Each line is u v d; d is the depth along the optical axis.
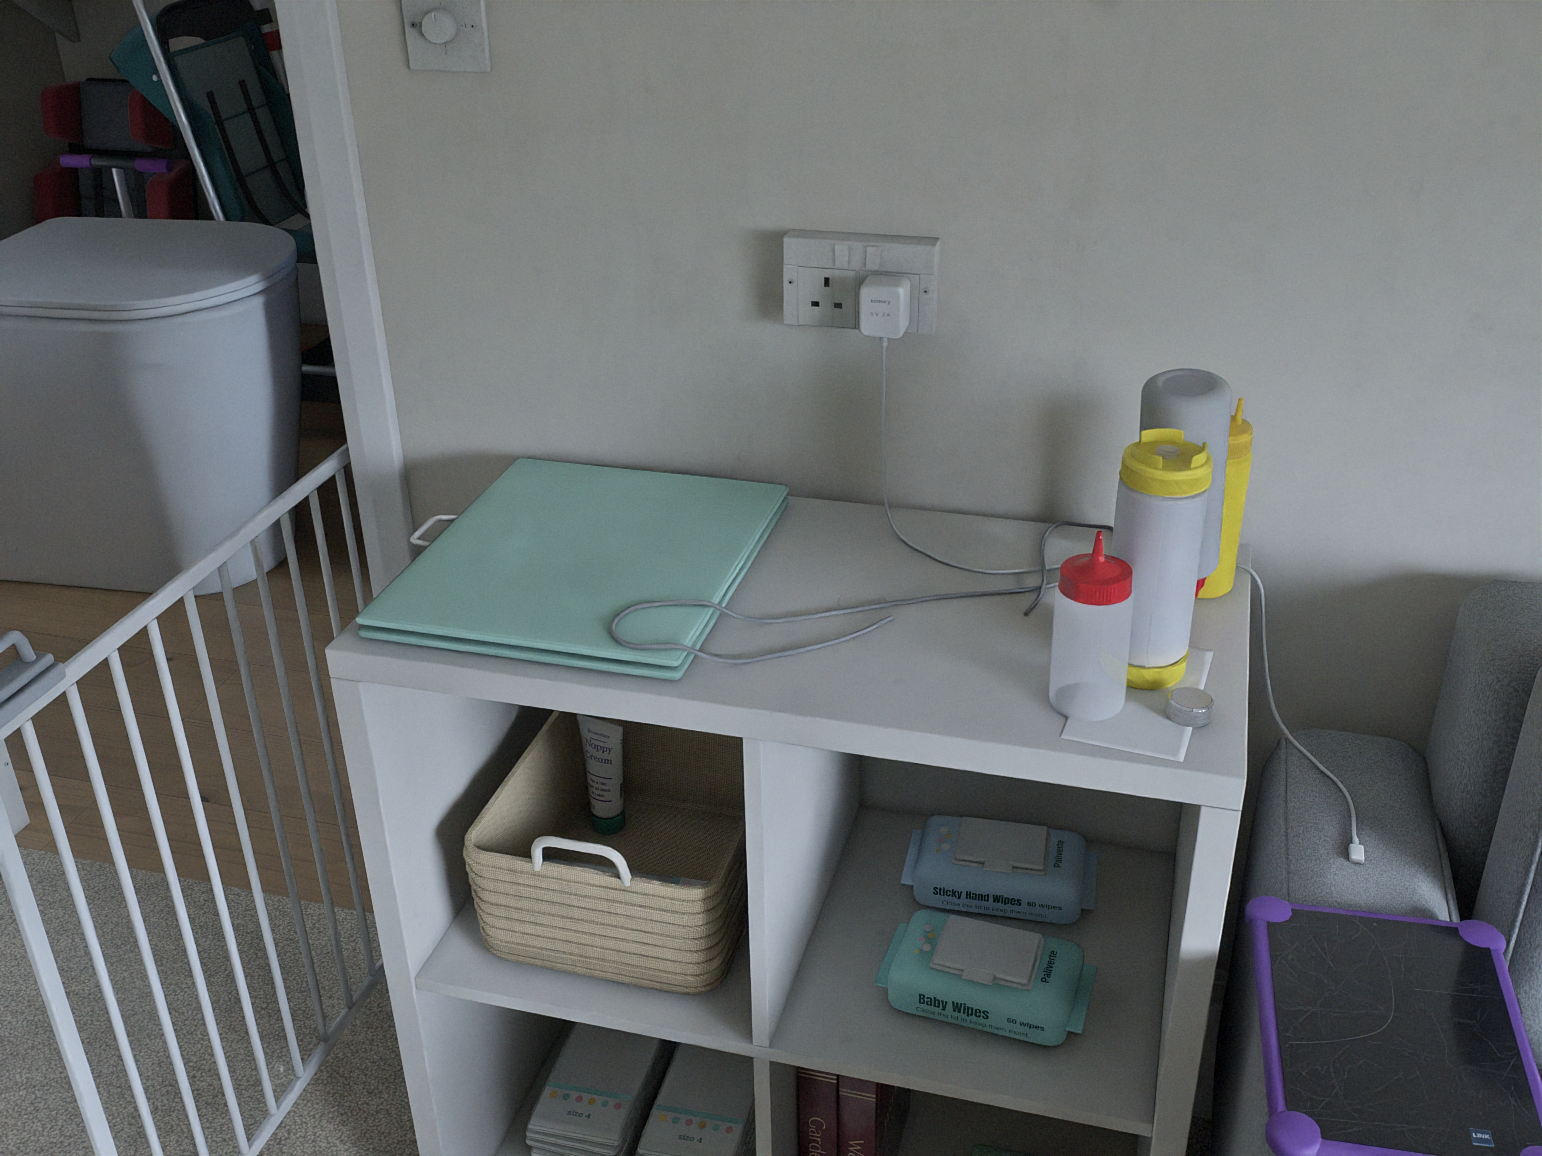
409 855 1.467
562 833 1.688
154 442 2.785
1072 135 1.352
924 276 1.417
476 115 1.498
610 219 1.511
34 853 2.316
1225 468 1.235
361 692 1.342
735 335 1.533
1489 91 1.245
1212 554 1.267
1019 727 1.202
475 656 1.312
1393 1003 1.146
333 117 1.523
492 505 1.516
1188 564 1.190
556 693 1.281
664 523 1.472
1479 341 1.340
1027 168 1.376
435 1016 1.566
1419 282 1.330
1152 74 1.310
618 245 1.522
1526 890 1.224
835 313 1.458
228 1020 2.004
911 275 1.420
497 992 1.487
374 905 1.468
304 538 3.219
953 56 1.348
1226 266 1.369
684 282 1.521
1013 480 1.524
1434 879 1.301
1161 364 1.427
